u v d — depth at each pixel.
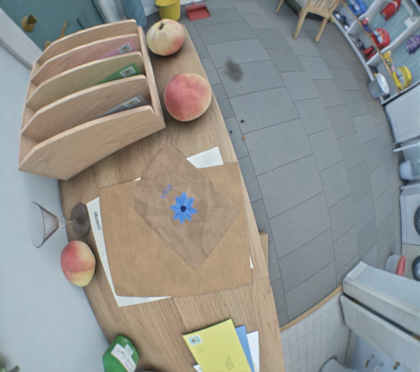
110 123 0.215
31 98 0.161
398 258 0.969
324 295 1.147
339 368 0.844
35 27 0.154
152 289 0.286
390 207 1.197
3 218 0.128
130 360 0.234
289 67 1.276
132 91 0.253
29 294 0.142
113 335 0.279
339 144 1.232
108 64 0.225
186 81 0.239
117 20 1.071
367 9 0.709
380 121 1.266
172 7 1.106
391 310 0.460
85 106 0.221
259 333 0.282
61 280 0.242
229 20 1.312
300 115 1.243
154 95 0.259
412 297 0.326
